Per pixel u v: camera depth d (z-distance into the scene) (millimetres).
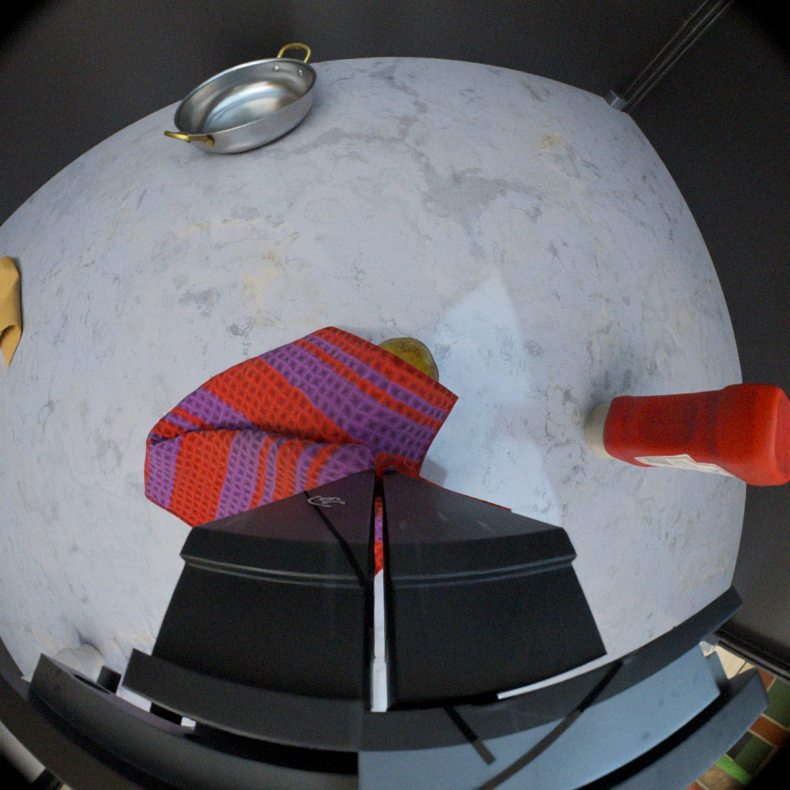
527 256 228
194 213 202
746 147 118
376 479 108
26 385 170
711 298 264
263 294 204
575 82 260
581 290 232
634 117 277
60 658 103
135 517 182
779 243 139
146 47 104
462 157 230
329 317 208
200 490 182
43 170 155
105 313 188
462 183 227
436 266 219
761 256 178
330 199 214
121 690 152
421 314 215
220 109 206
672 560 231
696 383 247
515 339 221
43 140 116
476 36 201
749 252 197
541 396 221
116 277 191
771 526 192
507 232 228
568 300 230
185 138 152
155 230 197
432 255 219
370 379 158
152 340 193
